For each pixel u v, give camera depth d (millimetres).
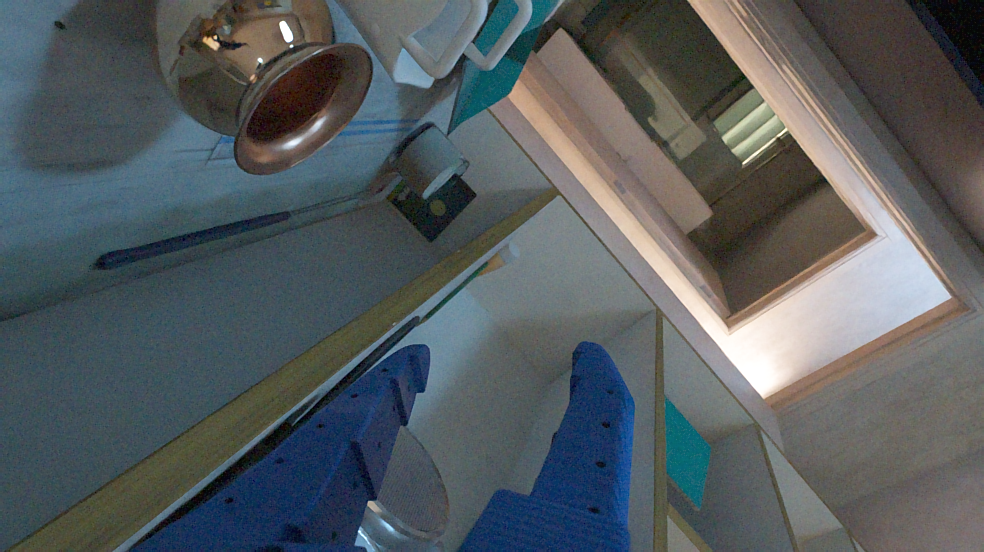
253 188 559
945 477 1761
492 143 913
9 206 331
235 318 590
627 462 84
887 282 2459
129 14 284
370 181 841
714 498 889
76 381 435
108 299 496
